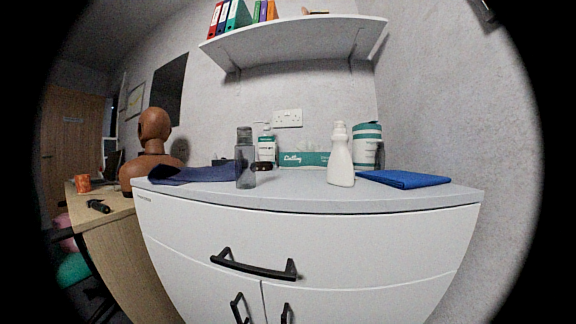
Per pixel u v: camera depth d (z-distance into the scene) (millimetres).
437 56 169
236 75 633
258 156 501
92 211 192
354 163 445
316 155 441
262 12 385
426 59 203
